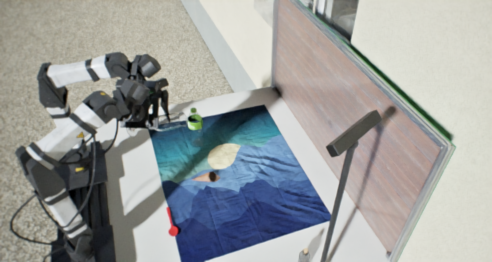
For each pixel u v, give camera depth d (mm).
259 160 1693
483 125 1058
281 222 1452
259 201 1523
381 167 1284
